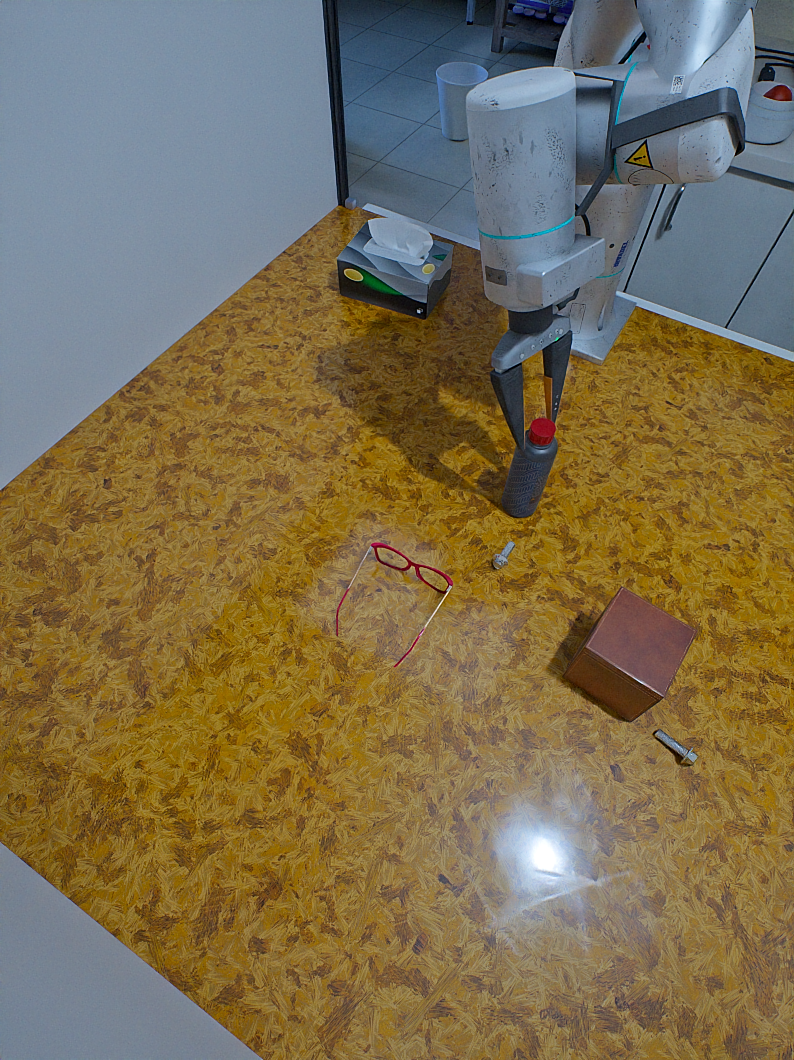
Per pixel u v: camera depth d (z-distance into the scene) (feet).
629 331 3.783
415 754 2.390
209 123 3.158
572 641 2.660
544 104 1.651
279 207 3.927
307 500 3.039
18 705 2.462
